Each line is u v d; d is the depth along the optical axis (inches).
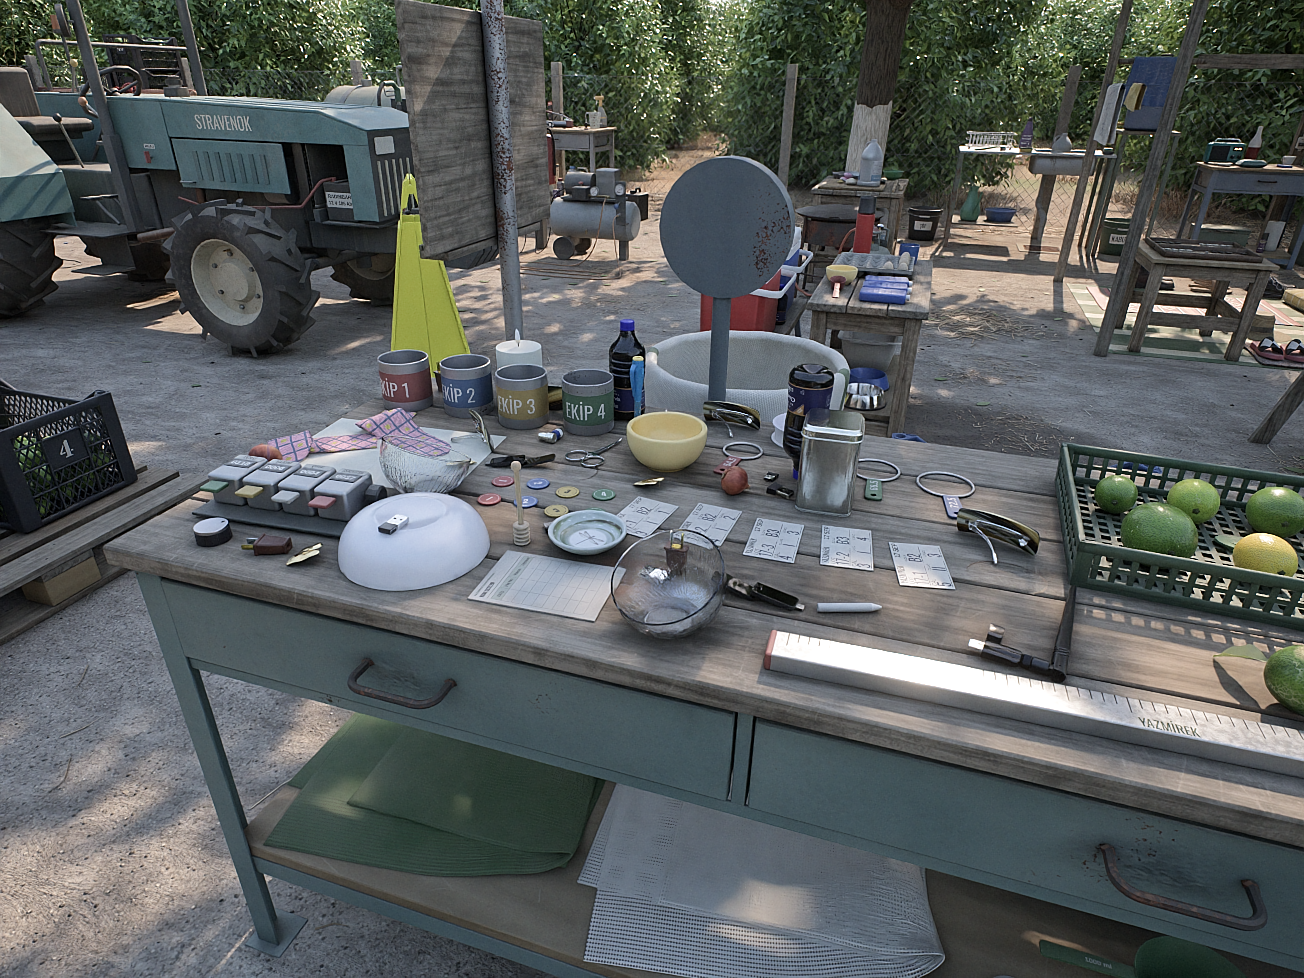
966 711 28.66
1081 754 26.91
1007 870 30.05
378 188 151.61
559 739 34.79
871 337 143.93
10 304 176.32
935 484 44.98
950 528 40.50
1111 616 33.97
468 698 35.50
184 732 68.86
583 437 50.25
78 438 90.78
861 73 274.04
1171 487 45.00
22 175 162.17
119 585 88.56
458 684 35.31
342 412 134.90
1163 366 163.21
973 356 167.56
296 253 152.35
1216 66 202.50
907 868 46.01
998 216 277.78
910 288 114.85
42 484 88.68
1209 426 134.51
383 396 53.79
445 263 159.53
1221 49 346.45
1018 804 28.57
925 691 28.86
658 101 443.34
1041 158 262.26
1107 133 196.15
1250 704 29.25
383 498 40.36
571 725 34.16
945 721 28.20
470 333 178.05
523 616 33.37
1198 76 349.26
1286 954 27.95
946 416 136.98
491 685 34.65
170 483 98.43
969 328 186.96
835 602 34.60
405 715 37.70
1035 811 28.47
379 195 152.19
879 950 42.31
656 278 230.39
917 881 45.59
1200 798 25.40
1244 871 26.84
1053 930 43.85
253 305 157.05
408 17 50.53
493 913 44.26
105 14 454.26
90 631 81.20
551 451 48.29
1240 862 26.74
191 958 51.32
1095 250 268.58
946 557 38.00
